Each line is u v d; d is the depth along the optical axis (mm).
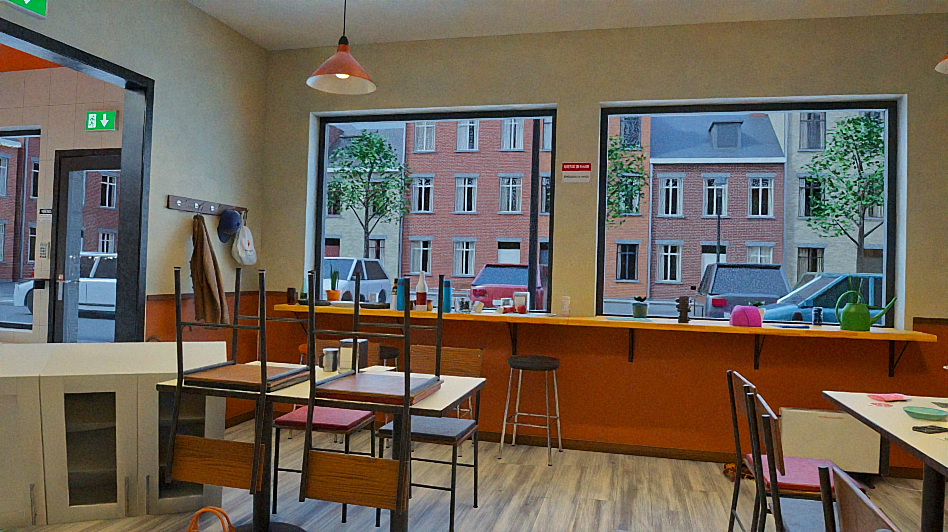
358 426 3132
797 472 2466
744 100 4247
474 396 4584
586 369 4392
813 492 2310
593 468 3988
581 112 4441
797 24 4105
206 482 2371
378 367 2867
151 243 3884
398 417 2569
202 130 4319
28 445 2702
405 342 2197
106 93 5457
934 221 3883
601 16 4203
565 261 4446
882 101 4113
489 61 4613
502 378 4536
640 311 4336
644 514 3232
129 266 3790
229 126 4609
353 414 3255
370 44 4848
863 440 3751
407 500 2584
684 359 4234
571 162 4447
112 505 2920
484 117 4778
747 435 4126
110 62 3512
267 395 2368
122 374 2768
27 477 2739
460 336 4619
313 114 5014
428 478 3706
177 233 4108
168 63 3976
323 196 5101
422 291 4382
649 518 3179
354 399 2297
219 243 4536
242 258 4639
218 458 2377
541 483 3676
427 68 4730
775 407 4088
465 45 4661
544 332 4470
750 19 4152
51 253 5553
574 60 4461
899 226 4023
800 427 3840
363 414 3263
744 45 4184
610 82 4396
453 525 2882
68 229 5550
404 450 2183
